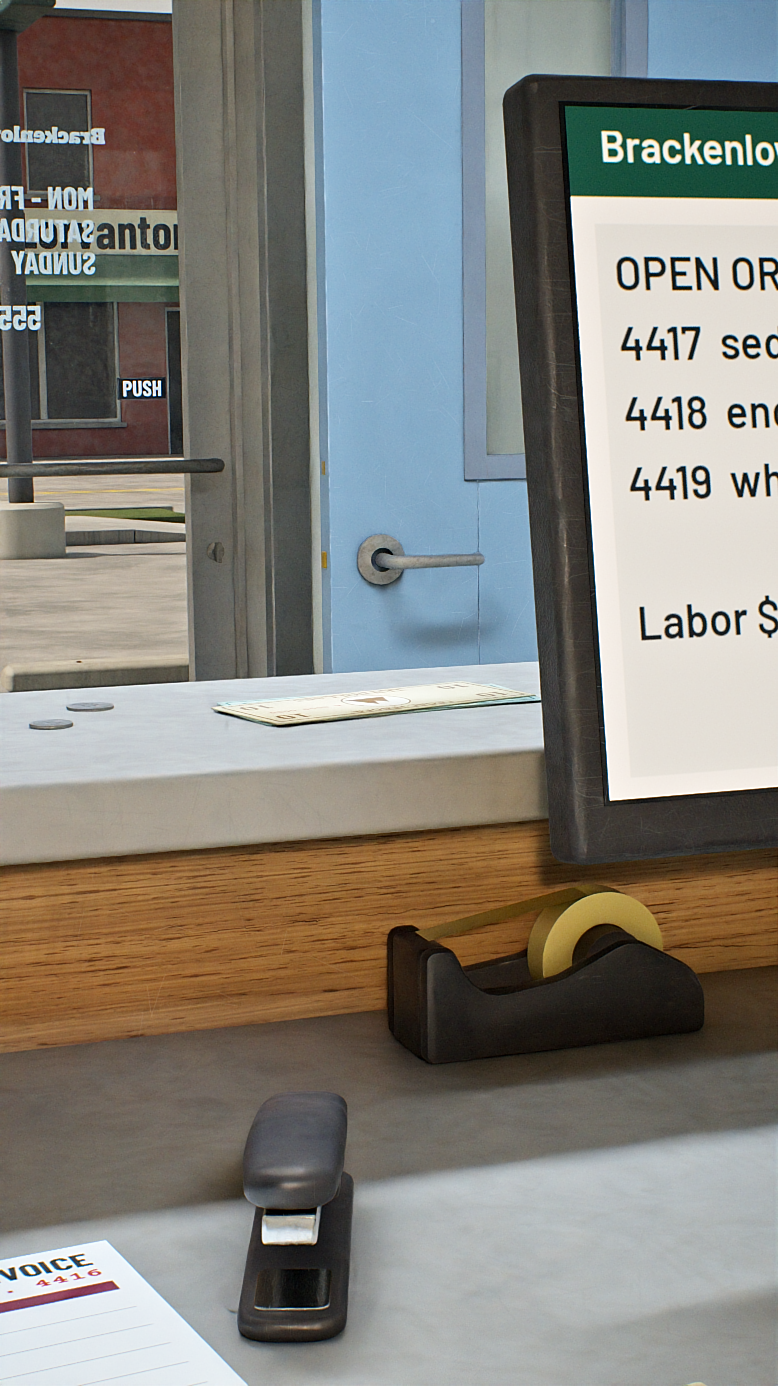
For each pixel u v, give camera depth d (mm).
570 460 828
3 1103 1008
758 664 851
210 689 1196
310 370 3931
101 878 1093
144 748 1007
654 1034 1093
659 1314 774
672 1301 785
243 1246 839
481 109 2844
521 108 832
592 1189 893
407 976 1070
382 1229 854
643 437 837
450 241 2858
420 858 1150
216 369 4032
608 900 1096
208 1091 1021
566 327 829
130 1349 749
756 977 1202
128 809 938
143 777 940
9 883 1078
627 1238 842
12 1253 835
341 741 1020
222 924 1118
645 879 1197
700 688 842
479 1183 901
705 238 848
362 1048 1083
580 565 828
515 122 837
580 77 835
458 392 2888
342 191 2805
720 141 852
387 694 1152
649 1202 878
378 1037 1101
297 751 994
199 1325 770
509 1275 809
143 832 942
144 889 1101
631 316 837
